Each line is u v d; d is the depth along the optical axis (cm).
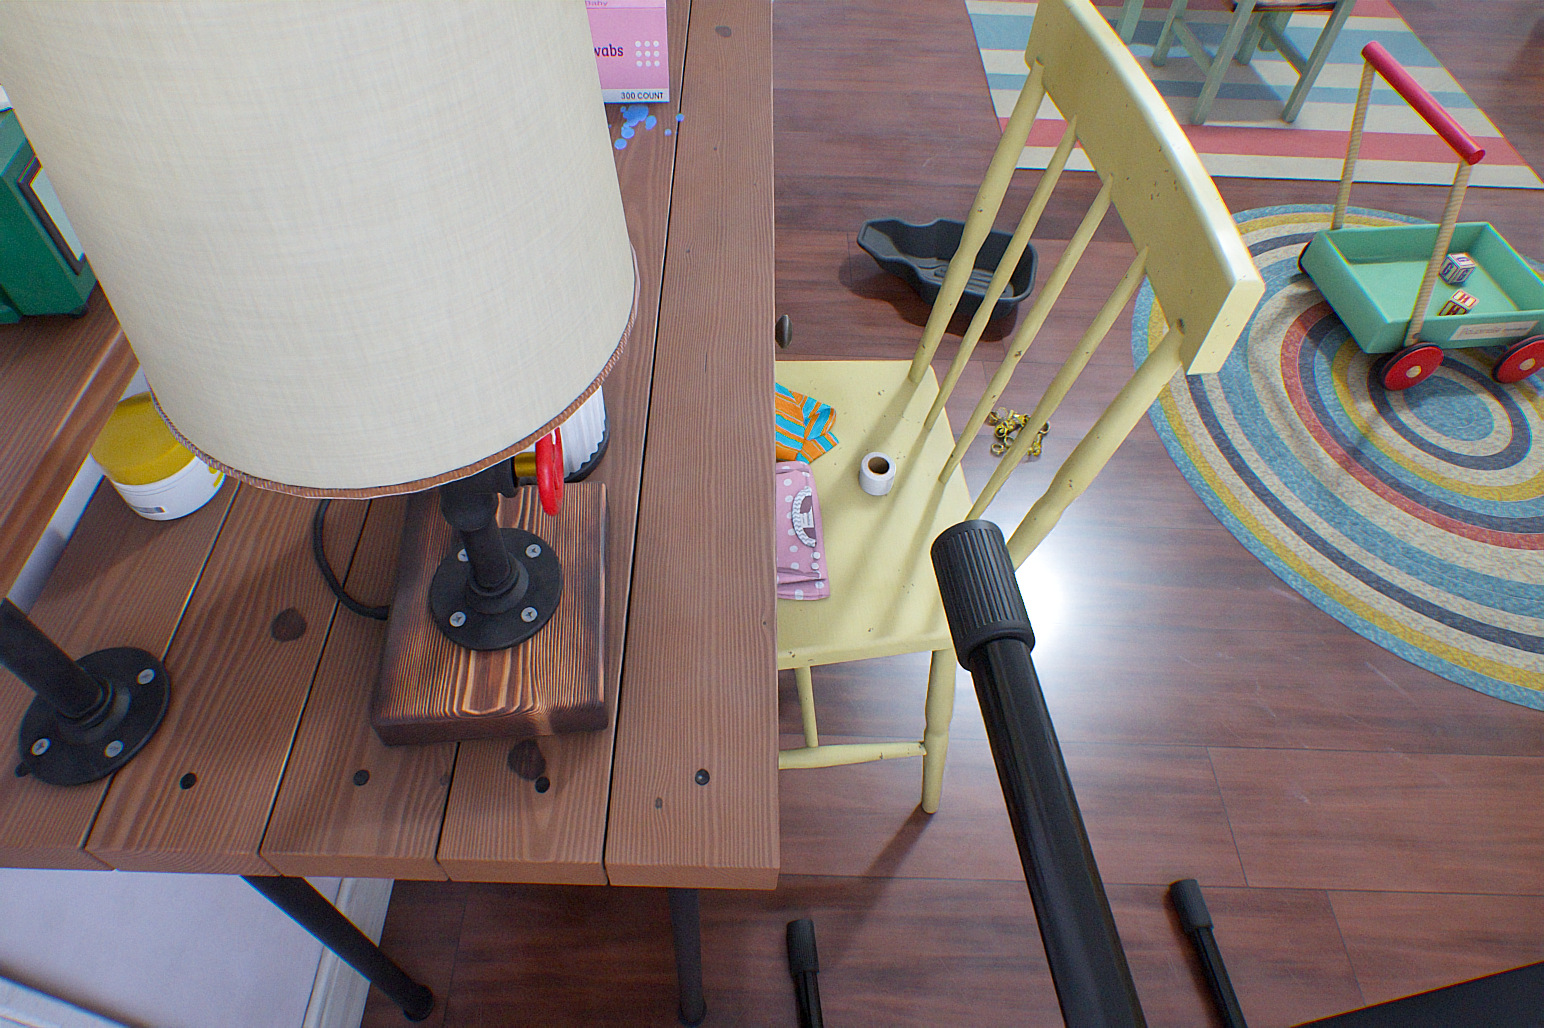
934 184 212.5
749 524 59.6
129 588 55.4
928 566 94.1
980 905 118.0
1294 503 158.8
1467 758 132.1
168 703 50.8
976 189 211.8
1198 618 144.7
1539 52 260.0
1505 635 144.3
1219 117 233.2
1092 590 147.2
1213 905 118.9
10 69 22.1
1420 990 113.7
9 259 37.9
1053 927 32.2
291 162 22.5
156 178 22.6
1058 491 76.0
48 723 49.6
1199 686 137.6
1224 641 142.4
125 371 41.5
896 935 115.5
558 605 51.6
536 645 50.1
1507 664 141.4
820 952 114.1
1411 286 183.6
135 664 51.8
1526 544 155.1
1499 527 157.2
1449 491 161.6
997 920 117.0
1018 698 36.7
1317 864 122.5
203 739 49.9
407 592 51.8
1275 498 159.4
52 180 25.0
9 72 22.3
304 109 21.8
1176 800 127.1
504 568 49.8
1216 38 258.3
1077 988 30.9
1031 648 39.4
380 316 26.0
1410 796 128.5
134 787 48.3
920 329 182.8
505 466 42.8
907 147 221.3
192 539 57.6
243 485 60.3
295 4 20.3
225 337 25.9
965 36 255.0
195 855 46.8
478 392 29.2
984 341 181.3
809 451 102.3
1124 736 132.5
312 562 56.9
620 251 33.7
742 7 101.8
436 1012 108.9
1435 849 124.1
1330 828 125.4
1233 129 230.1
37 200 37.6
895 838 122.7
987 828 123.9
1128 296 70.9
